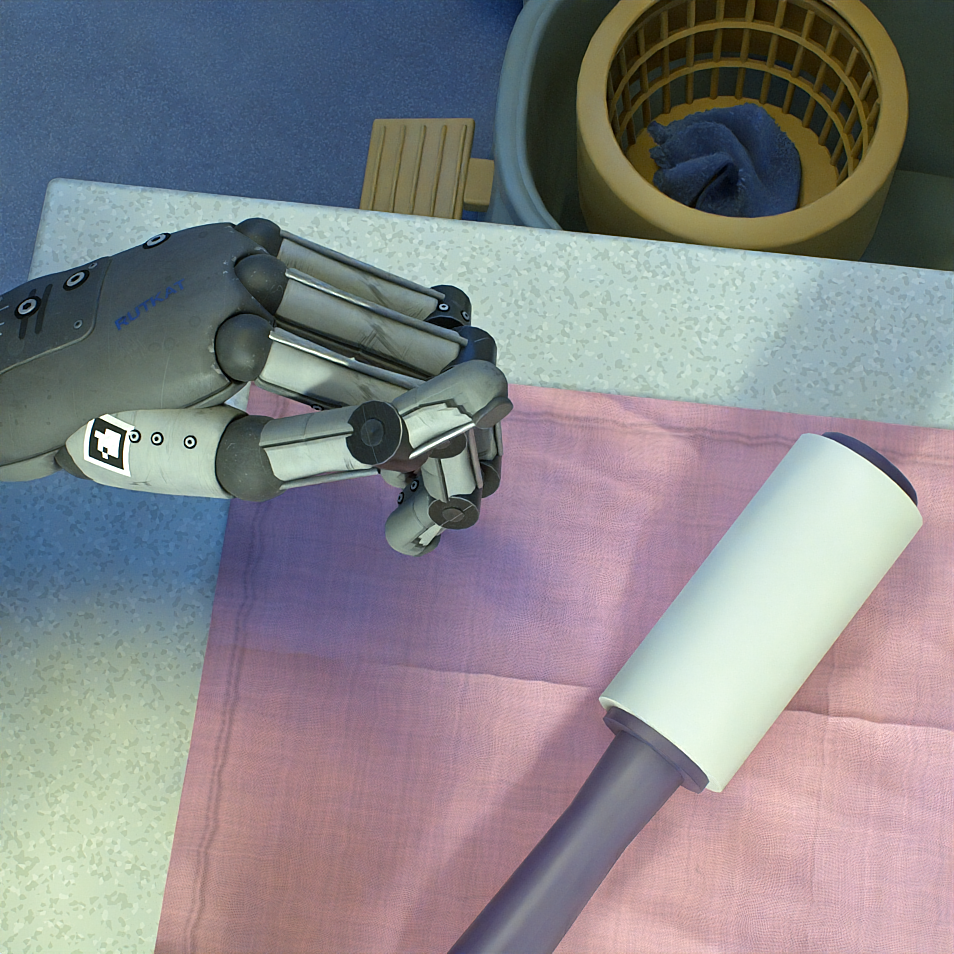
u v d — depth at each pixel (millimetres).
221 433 651
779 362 806
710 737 719
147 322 655
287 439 643
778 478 745
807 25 1478
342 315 665
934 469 791
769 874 747
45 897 752
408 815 756
